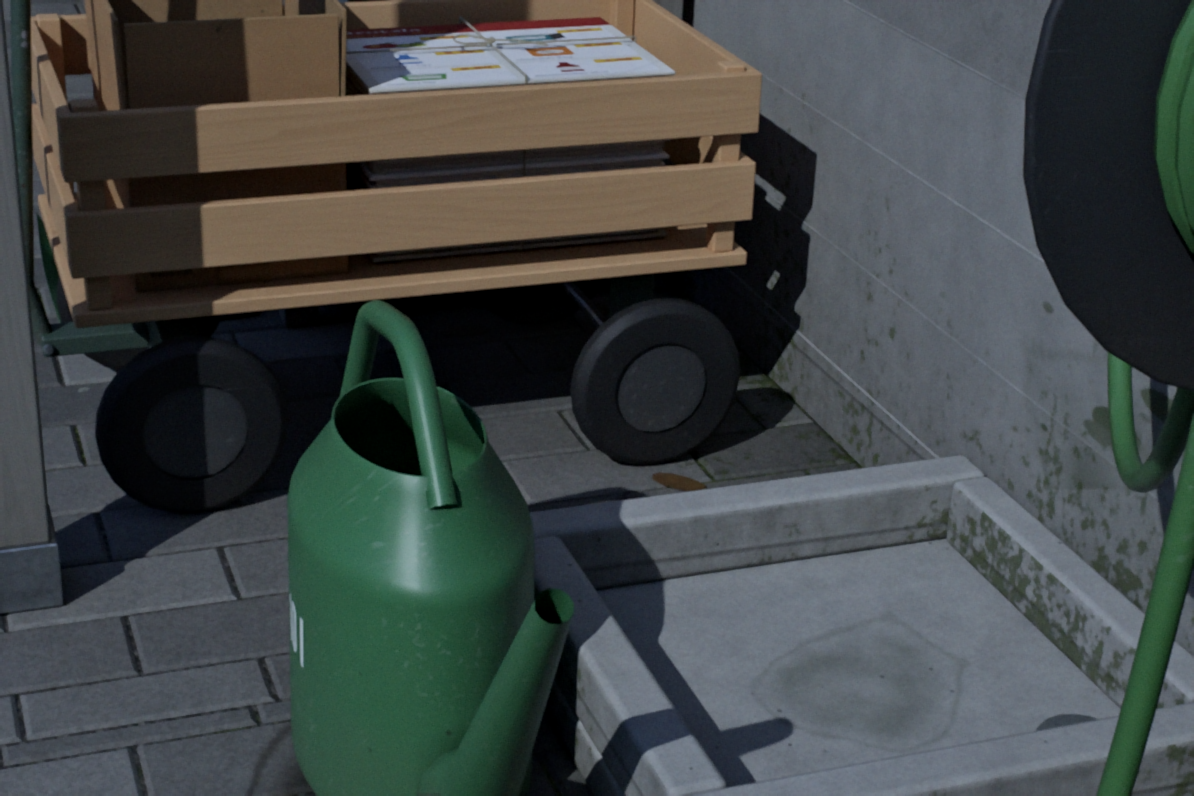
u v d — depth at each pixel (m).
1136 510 1.614
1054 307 1.695
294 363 2.252
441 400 1.531
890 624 1.695
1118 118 0.954
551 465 2.045
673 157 2.148
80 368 2.220
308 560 1.442
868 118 1.979
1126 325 1.006
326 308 2.402
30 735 1.585
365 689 1.422
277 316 2.377
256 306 1.863
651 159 2.001
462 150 1.862
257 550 1.865
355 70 1.933
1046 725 1.560
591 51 2.028
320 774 1.500
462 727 1.418
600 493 1.996
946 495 1.811
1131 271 0.994
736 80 1.928
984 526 1.755
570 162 1.974
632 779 1.432
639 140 1.919
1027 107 0.938
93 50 1.979
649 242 2.032
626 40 2.072
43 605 1.754
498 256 1.981
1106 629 1.589
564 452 2.079
